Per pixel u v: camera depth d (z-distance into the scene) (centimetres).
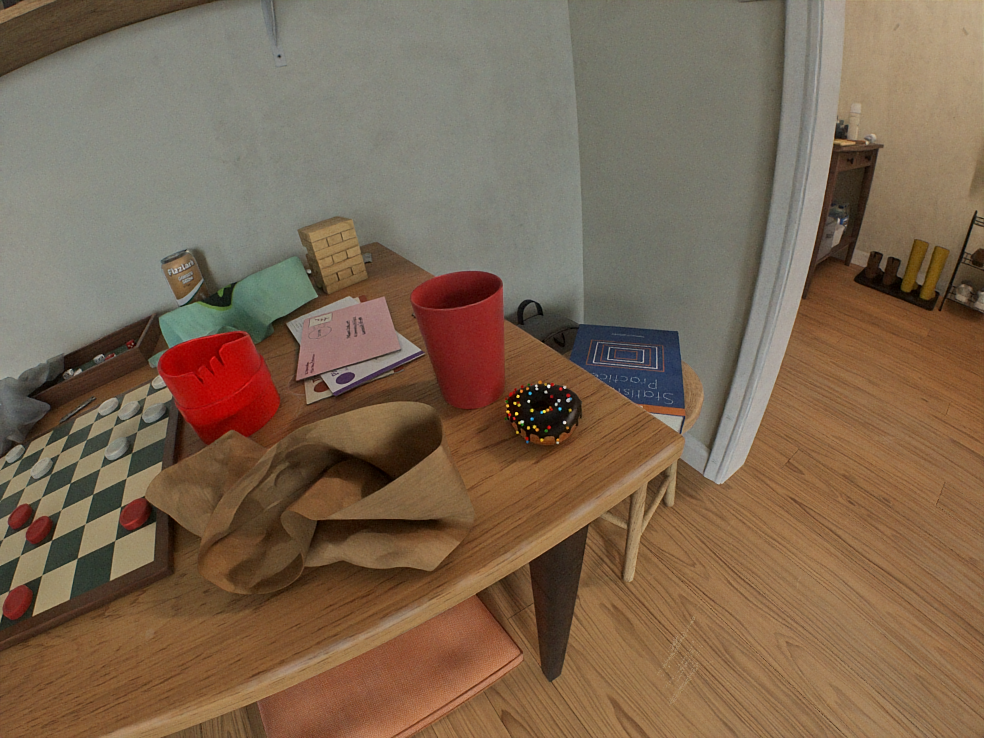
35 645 18.5
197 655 19.1
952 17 96.9
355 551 22.3
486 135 89.7
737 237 74.5
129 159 57.0
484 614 77.7
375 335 47.4
